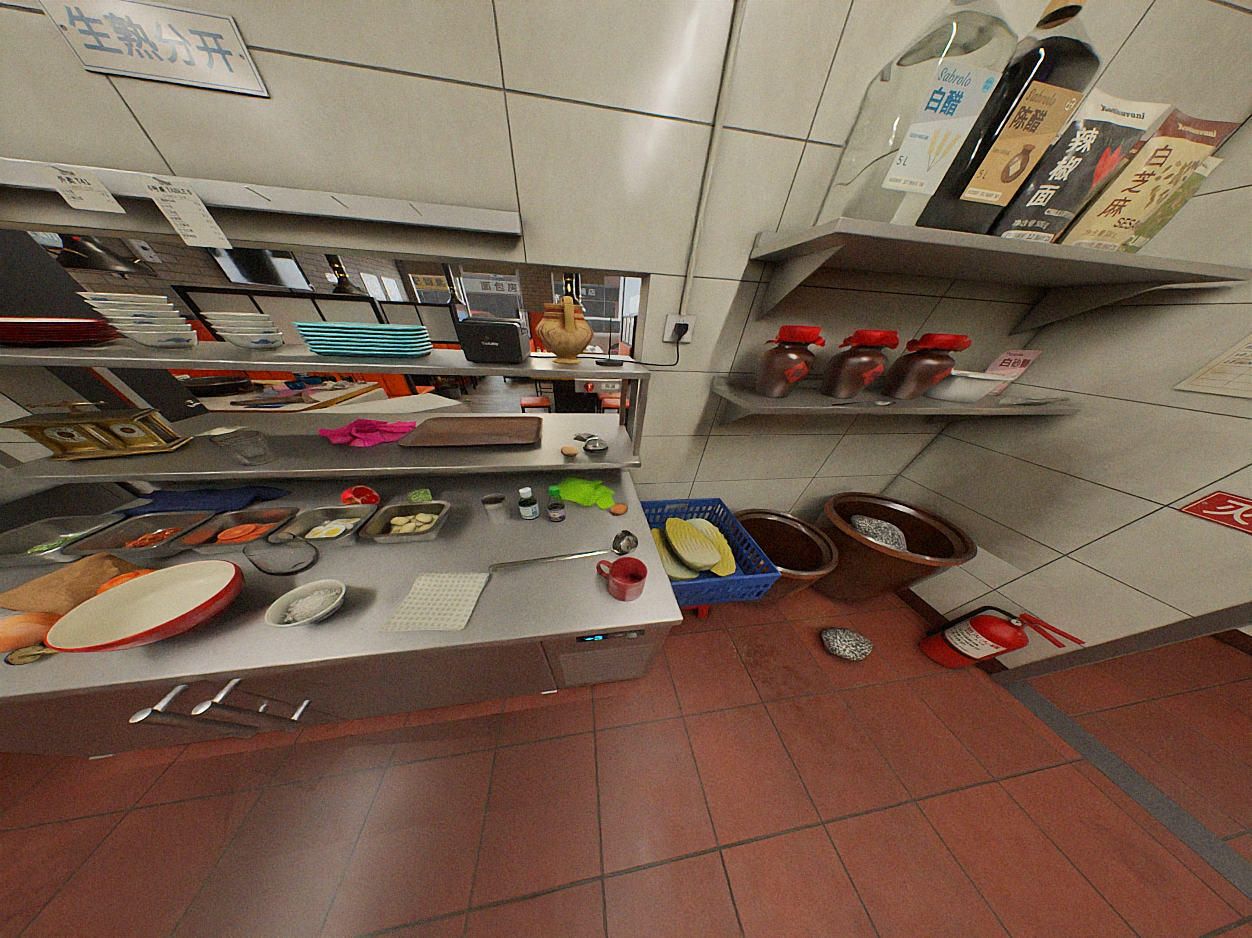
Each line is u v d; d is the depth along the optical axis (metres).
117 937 0.601
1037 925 0.665
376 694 0.718
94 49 0.432
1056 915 0.678
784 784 0.850
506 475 1.087
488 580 0.659
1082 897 0.702
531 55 0.489
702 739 0.933
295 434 0.971
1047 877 0.725
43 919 0.614
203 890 0.653
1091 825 0.807
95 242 1.454
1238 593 0.708
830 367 0.828
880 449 1.298
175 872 0.672
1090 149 0.487
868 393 0.953
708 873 0.706
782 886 0.695
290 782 0.806
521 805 0.789
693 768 0.871
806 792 0.838
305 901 0.647
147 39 0.433
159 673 0.467
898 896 0.690
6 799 0.755
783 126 0.584
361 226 0.600
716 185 0.630
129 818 0.738
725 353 0.894
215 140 0.504
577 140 0.560
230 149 0.513
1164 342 0.782
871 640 1.260
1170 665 1.226
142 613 0.531
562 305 0.697
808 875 0.711
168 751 0.849
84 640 0.469
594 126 0.551
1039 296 0.905
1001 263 0.638
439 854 0.712
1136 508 0.832
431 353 0.856
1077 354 0.918
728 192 0.641
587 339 0.763
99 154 0.498
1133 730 1.012
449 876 0.685
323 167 0.541
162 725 0.503
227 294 2.334
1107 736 0.993
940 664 1.176
